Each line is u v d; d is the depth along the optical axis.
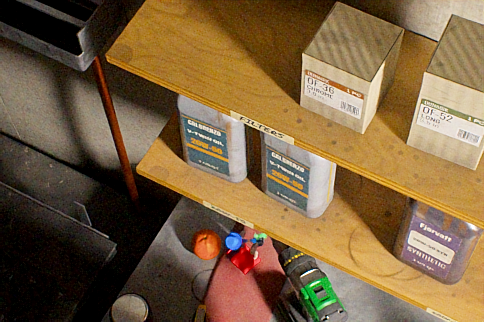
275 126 1.112
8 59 1.888
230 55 1.164
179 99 1.269
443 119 1.017
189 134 1.338
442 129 1.034
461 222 1.164
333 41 1.037
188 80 1.148
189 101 1.264
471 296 1.317
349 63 1.022
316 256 1.365
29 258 1.834
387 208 1.387
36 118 2.079
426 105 1.009
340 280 1.798
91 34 1.417
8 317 1.777
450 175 1.073
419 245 1.267
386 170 1.079
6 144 2.155
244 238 1.843
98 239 1.849
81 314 1.950
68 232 1.858
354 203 1.393
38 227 1.866
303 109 1.122
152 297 1.793
